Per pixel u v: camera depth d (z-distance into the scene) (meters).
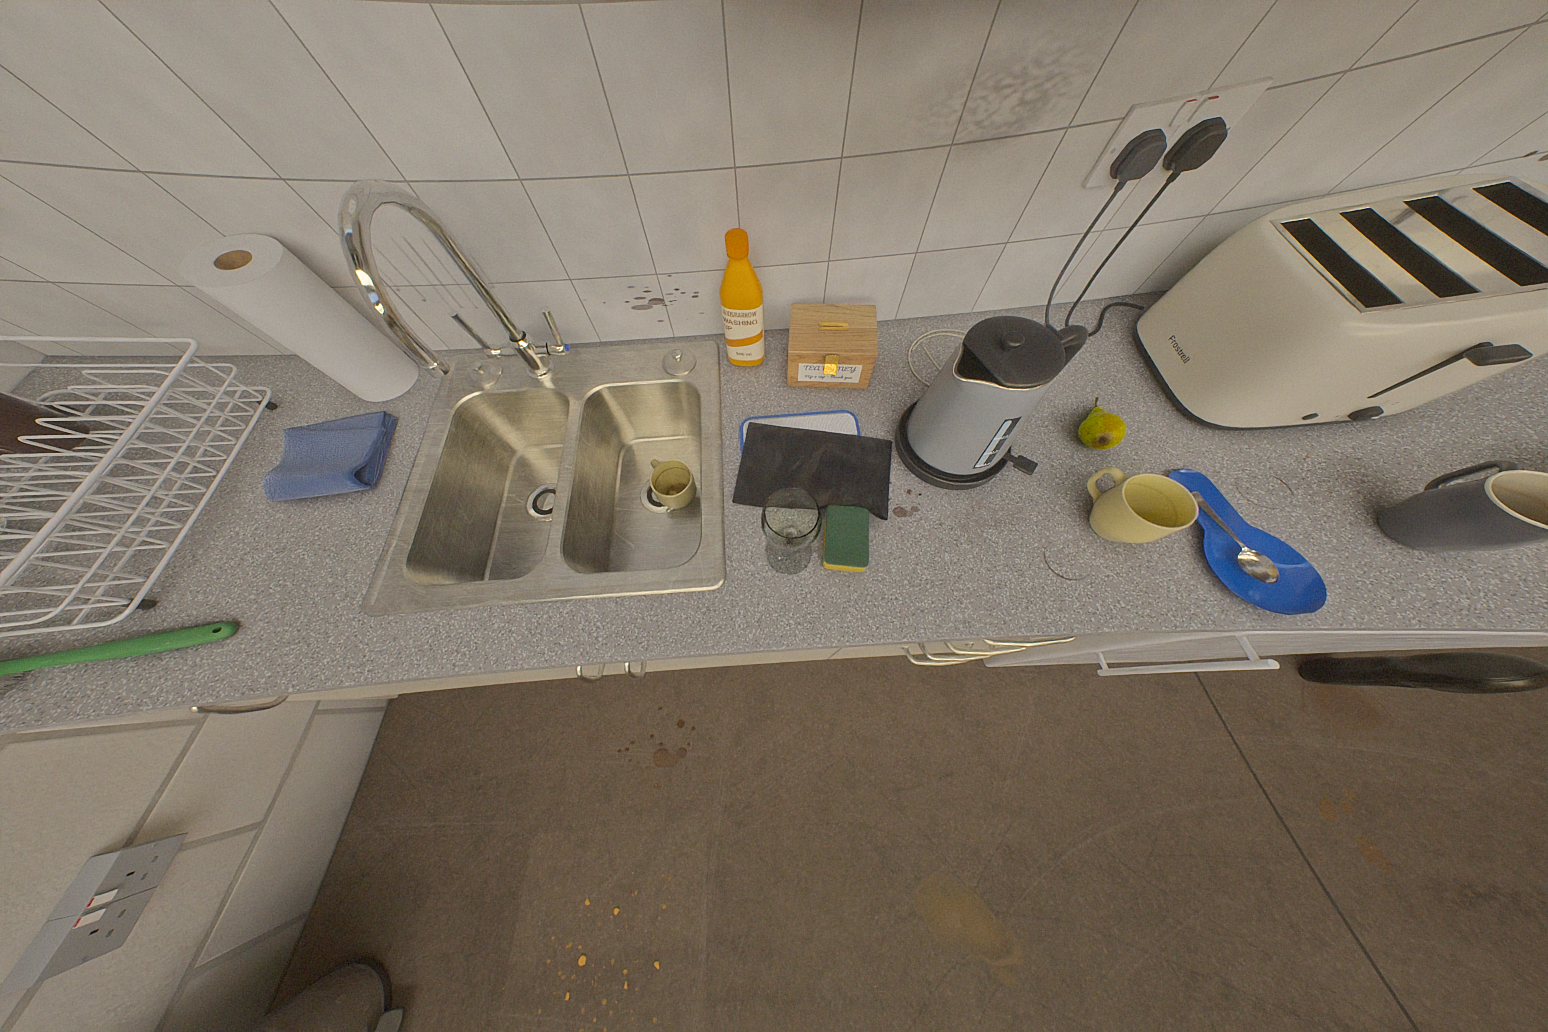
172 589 0.683
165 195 0.646
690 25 0.498
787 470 0.721
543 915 1.202
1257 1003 1.114
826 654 1.157
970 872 1.201
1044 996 1.111
